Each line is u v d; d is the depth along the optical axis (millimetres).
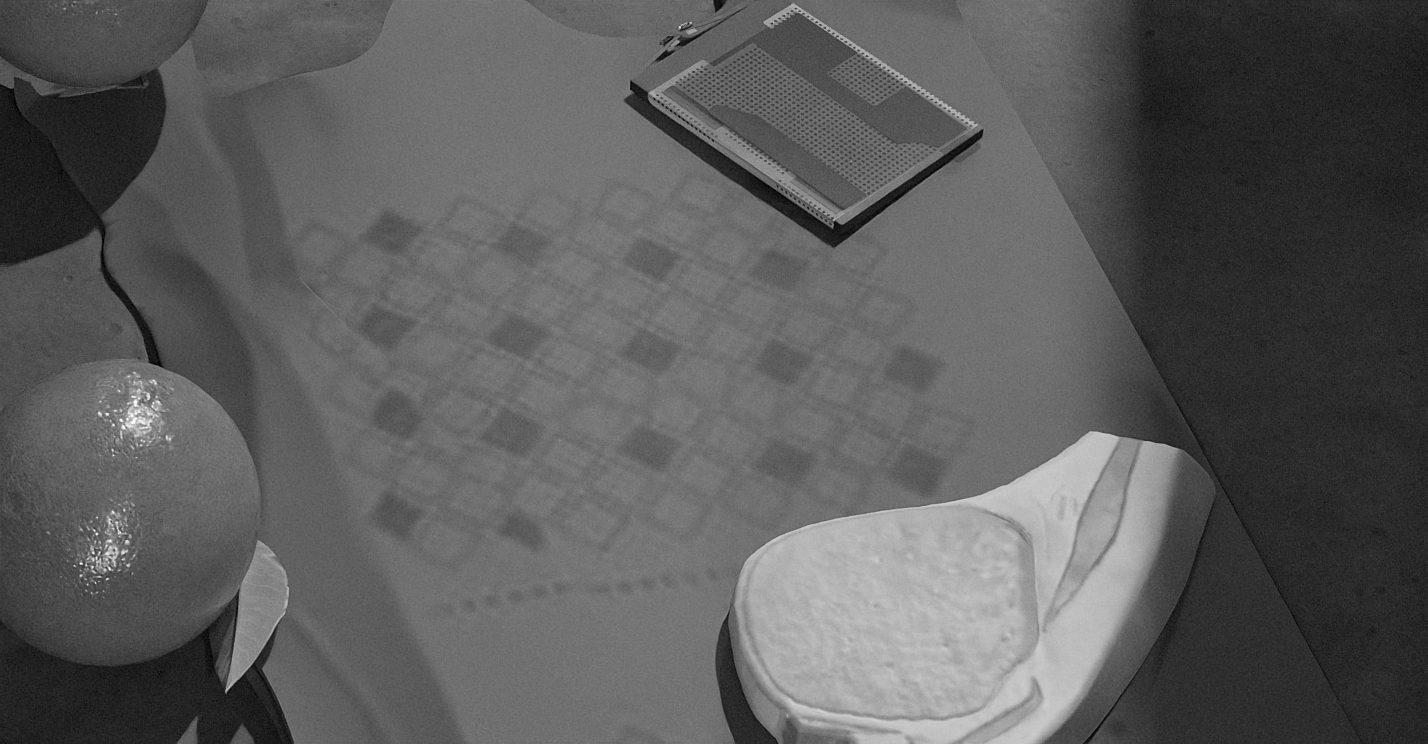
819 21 1207
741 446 1090
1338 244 1175
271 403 1085
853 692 1012
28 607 995
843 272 1138
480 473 1069
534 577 1046
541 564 1049
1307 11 1248
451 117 1167
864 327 1124
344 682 1022
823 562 1039
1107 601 1040
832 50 1197
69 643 1000
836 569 1037
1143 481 1068
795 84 1185
